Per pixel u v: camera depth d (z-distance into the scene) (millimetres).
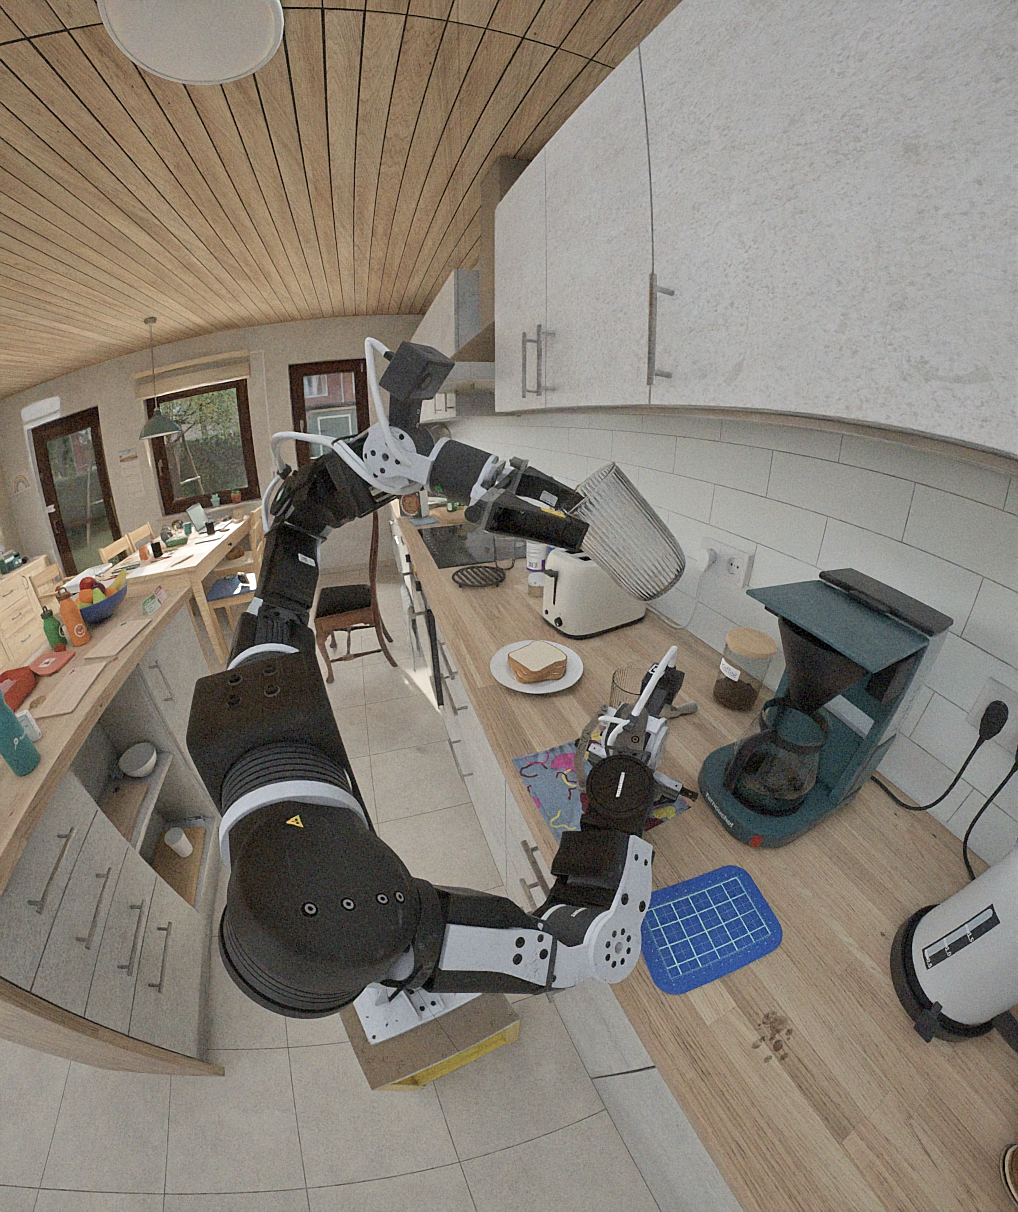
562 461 1534
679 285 441
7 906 240
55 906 339
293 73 419
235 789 207
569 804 541
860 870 365
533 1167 396
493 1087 601
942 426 203
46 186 375
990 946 135
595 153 478
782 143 210
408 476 352
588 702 757
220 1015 648
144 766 875
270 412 3103
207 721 226
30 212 421
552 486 408
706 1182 163
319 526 501
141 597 1196
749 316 360
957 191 101
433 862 1282
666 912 377
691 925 357
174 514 3116
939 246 140
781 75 156
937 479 383
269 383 2989
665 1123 265
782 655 732
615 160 445
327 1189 293
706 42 189
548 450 1632
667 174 371
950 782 380
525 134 829
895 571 480
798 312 300
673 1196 212
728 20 148
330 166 900
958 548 369
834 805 439
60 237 616
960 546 366
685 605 1013
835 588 449
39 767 440
